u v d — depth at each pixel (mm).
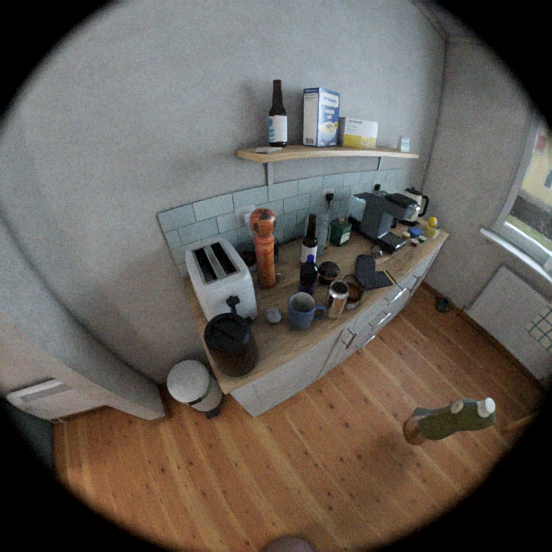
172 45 303
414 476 574
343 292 591
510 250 844
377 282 709
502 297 975
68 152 320
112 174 431
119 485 520
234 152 598
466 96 767
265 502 591
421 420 710
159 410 898
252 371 478
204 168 579
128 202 503
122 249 566
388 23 455
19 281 304
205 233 707
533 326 700
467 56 557
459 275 1402
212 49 359
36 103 187
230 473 725
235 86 464
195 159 547
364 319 792
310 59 493
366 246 915
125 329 732
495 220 1007
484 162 898
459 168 1110
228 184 655
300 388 1025
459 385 952
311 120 567
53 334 397
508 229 917
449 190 1268
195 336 1009
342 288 587
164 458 743
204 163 569
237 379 459
